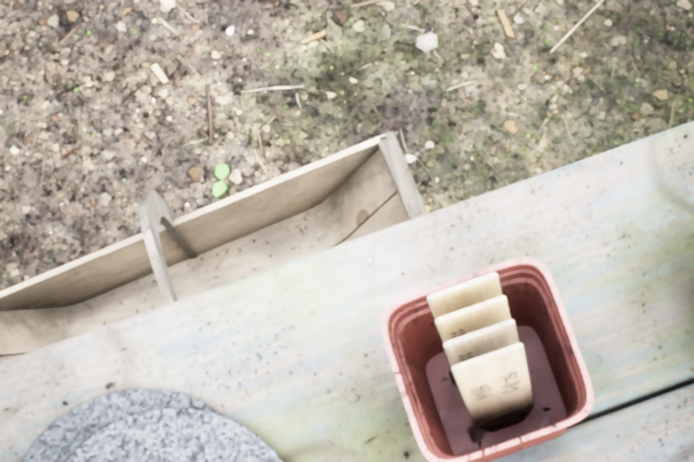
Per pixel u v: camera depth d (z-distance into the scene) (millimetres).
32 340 1457
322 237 1487
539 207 670
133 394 668
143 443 657
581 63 1529
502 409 602
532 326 647
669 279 650
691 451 625
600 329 648
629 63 1519
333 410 655
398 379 587
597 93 1515
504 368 540
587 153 1498
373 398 654
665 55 1516
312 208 1497
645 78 1511
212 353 672
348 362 661
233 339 672
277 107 1562
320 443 651
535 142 1508
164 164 1563
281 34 1588
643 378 638
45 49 1627
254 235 1500
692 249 653
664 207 661
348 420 653
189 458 652
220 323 676
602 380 641
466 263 667
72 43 1624
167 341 677
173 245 1461
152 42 1610
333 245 1480
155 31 1615
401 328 607
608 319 649
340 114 1548
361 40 1571
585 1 1551
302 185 1441
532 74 1534
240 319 675
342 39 1574
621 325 647
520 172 1500
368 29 1574
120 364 677
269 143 1548
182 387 669
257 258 1492
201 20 1612
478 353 546
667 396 635
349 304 669
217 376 668
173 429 657
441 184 1508
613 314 649
